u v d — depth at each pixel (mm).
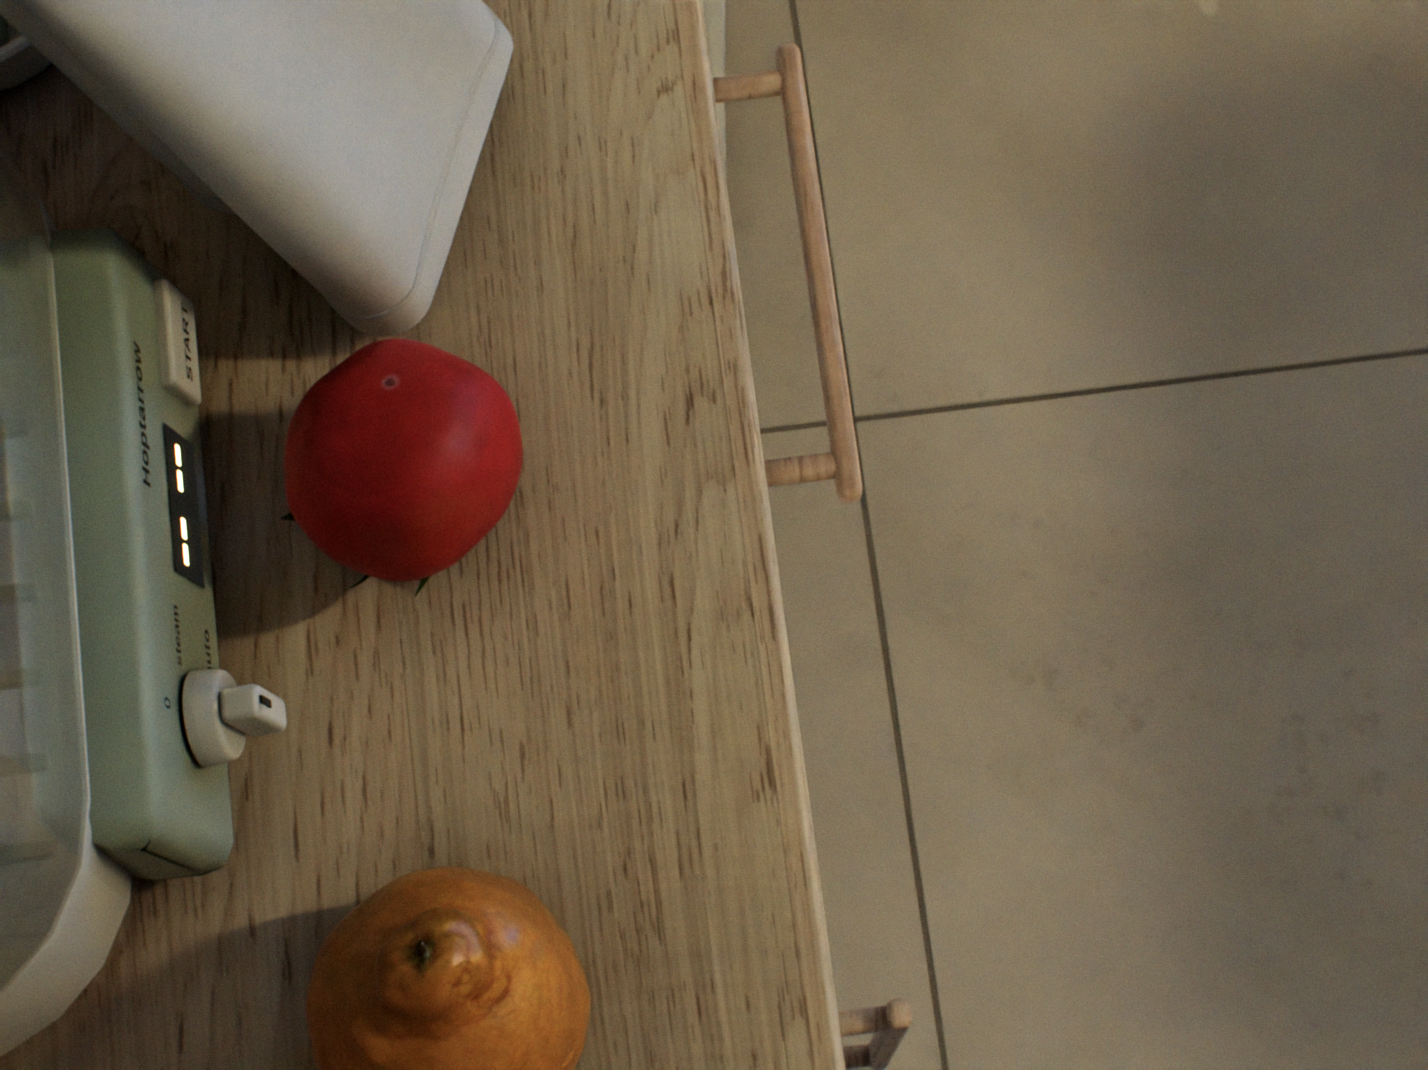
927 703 1671
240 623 813
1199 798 1654
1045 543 1695
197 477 800
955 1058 1619
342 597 815
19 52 835
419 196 809
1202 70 1771
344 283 792
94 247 767
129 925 792
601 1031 783
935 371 1723
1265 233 1743
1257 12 1780
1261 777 1657
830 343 937
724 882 793
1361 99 1764
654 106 852
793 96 959
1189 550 1692
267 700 754
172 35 690
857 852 1649
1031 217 1747
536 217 844
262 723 757
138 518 750
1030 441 1711
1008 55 1775
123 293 767
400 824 798
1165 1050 1618
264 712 753
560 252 841
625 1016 784
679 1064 780
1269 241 1741
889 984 1630
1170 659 1676
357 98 777
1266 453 1707
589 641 811
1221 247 1741
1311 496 1700
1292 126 1760
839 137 1763
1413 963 1629
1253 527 1695
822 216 950
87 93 729
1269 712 1667
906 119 1765
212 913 792
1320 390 1717
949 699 1671
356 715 806
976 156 1758
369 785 801
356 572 817
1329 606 1682
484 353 833
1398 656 1674
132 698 736
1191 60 1772
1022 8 1783
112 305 764
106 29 669
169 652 754
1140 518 1698
